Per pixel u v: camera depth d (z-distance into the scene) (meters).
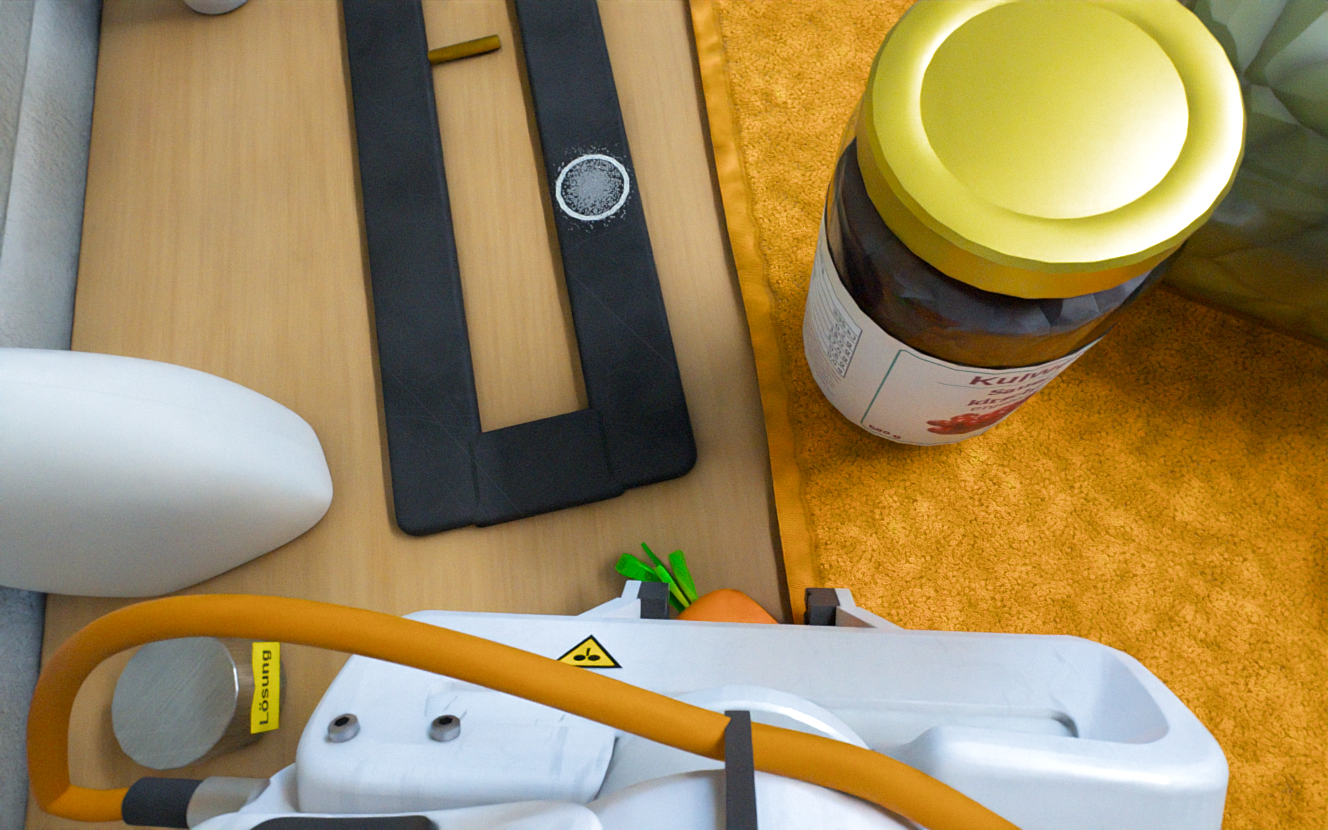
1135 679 0.173
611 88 0.335
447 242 0.321
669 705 0.107
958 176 0.154
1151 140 0.153
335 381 0.316
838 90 0.327
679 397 0.294
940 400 0.216
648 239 0.315
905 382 0.213
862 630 0.204
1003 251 0.148
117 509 0.216
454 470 0.293
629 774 0.149
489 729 0.159
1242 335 0.283
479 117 0.345
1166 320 0.287
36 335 0.323
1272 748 0.246
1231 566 0.261
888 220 0.164
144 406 0.214
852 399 0.250
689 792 0.103
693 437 0.291
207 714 0.252
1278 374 0.278
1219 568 0.262
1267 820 0.240
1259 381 0.277
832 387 0.258
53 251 0.338
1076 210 0.150
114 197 0.352
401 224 0.325
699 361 0.304
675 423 0.290
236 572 0.298
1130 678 0.175
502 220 0.330
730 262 0.314
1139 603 0.261
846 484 0.281
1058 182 0.152
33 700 0.133
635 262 0.310
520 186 0.333
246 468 0.242
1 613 0.290
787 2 0.342
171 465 0.218
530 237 0.326
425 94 0.343
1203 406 0.277
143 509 0.222
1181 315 0.287
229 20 0.374
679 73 0.342
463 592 0.287
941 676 0.181
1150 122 0.154
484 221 0.330
